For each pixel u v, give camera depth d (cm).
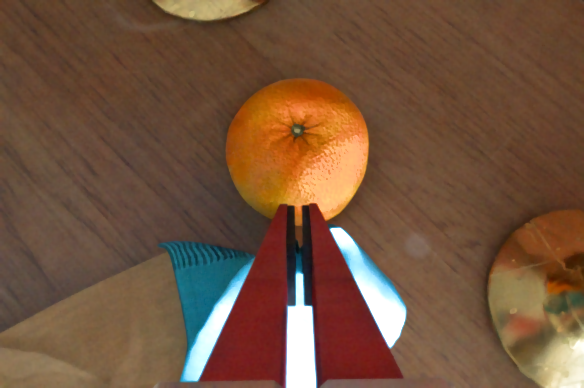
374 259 32.6
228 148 30.5
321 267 14.6
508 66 35.6
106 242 33.1
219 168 34.1
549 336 30.3
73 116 35.1
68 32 36.6
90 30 36.7
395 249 32.7
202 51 36.1
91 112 35.2
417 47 36.0
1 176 34.2
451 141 34.3
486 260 32.5
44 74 35.9
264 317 12.2
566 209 32.8
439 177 33.8
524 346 30.6
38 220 33.5
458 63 35.7
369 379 9.3
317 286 13.6
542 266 31.2
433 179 33.7
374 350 10.9
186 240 33.0
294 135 29.7
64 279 32.5
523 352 30.5
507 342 30.8
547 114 34.7
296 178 29.0
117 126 34.9
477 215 33.1
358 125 30.2
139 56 36.1
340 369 10.3
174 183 33.9
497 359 31.1
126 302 31.2
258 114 29.9
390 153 34.2
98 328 30.7
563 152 34.1
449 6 36.7
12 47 36.4
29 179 34.1
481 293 32.0
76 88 35.6
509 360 31.0
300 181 29.0
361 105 35.0
